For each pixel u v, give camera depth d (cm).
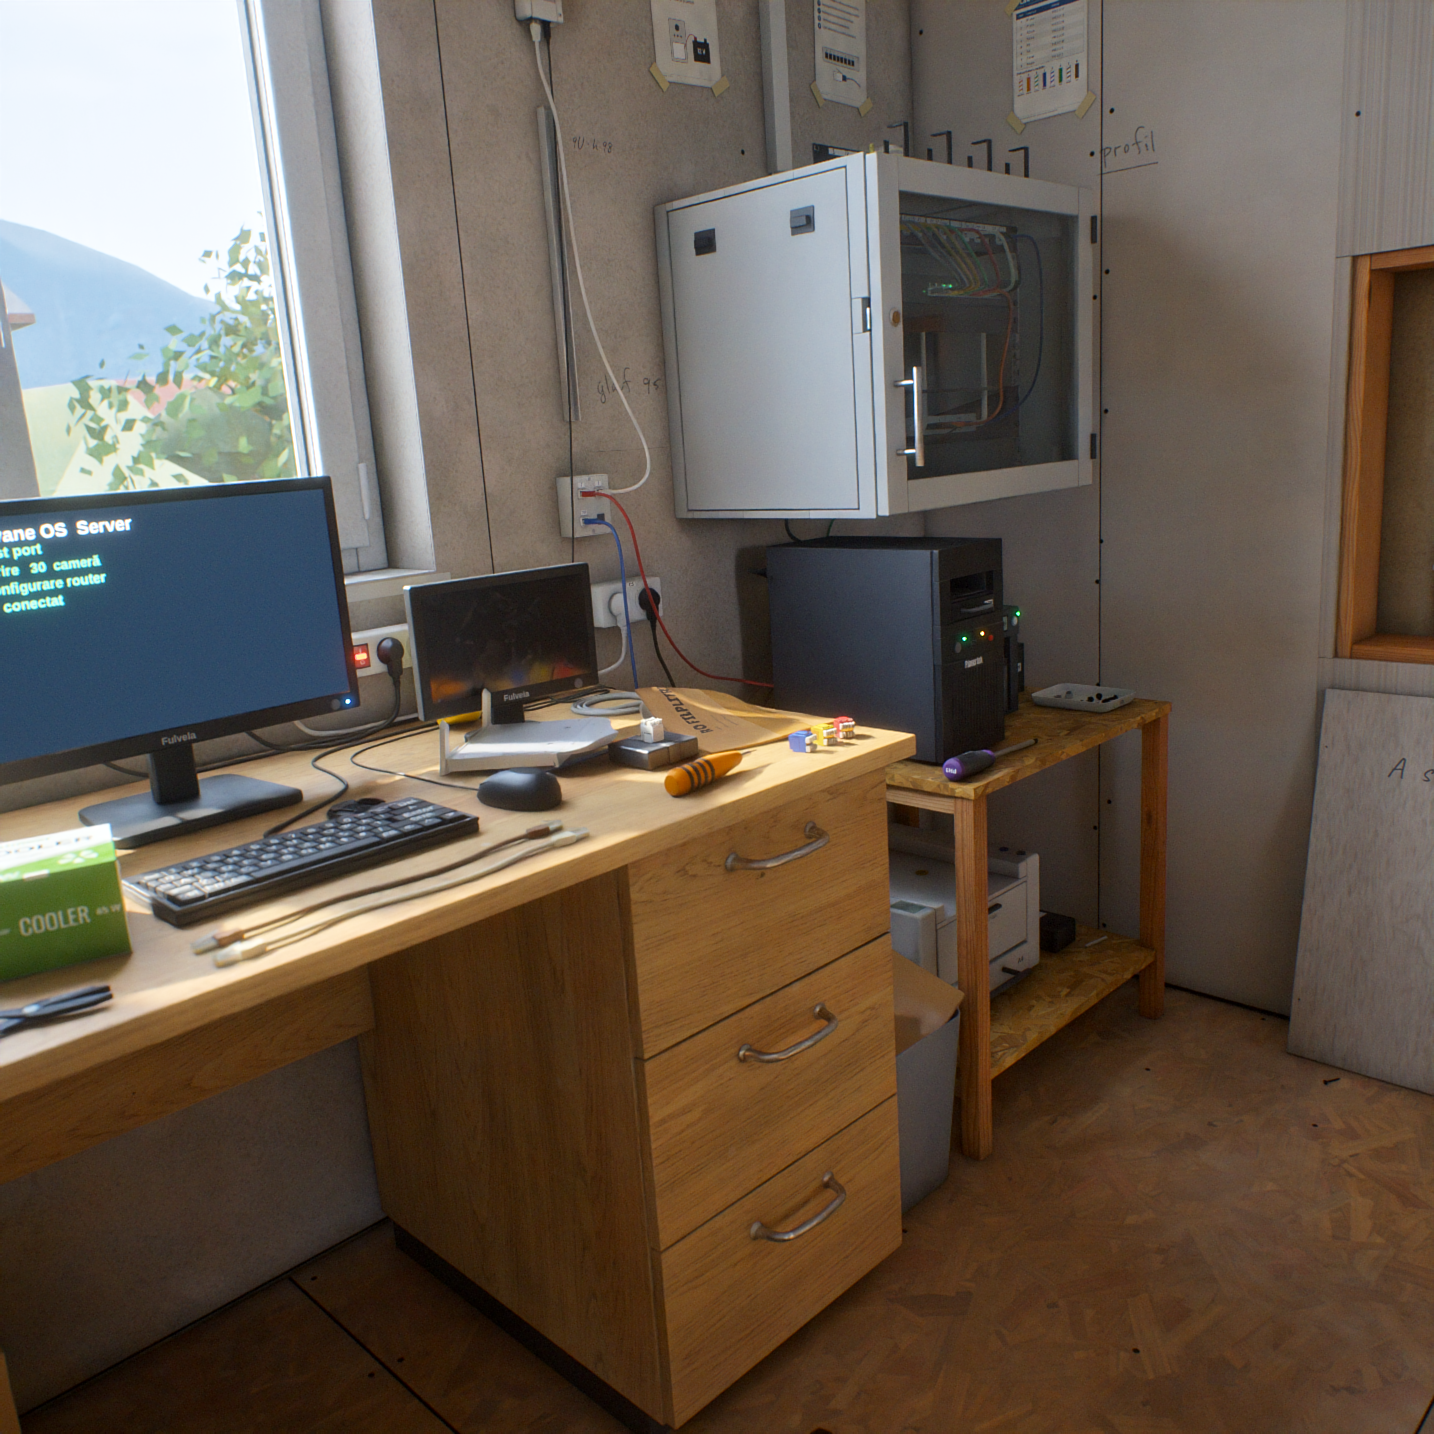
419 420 173.8
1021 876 214.7
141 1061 145.7
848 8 226.4
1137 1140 192.2
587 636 161.6
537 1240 148.2
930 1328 155.5
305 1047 160.7
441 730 141.3
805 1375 149.2
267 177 168.9
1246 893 226.8
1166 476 221.7
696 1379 136.9
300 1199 174.2
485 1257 158.7
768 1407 144.7
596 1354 143.8
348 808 130.5
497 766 141.4
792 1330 148.5
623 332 197.9
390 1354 157.4
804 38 219.5
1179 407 217.5
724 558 219.8
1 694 120.4
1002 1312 157.4
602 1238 137.7
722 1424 142.7
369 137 168.5
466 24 172.1
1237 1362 146.6
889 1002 155.2
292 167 167.4
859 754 140.6
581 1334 145.3
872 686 192.5
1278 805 219.3
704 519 215.2
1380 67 185.7
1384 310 200.0
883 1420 141.7
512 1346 157.3
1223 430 213.0
